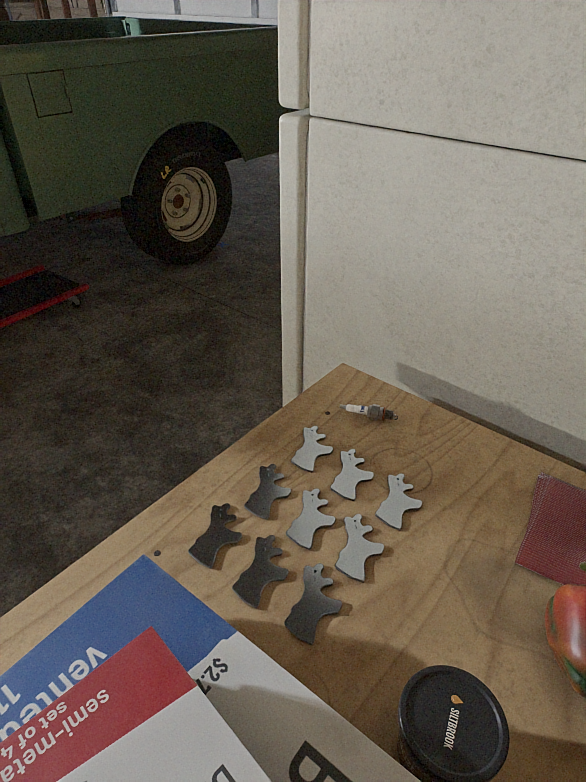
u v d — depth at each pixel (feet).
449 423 2.446
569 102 1.858
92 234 11.755
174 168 9.210
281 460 2.255
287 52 2.484
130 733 1.034
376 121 2.357
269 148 10.622
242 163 16.458
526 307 2.308
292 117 2.653
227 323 8.668
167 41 8.068
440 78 2.098
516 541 1.927
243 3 16.657
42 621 1.683
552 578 1.791
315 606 1.712
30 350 8.020
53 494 5.753
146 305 9.152
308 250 2.980
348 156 2.532
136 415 6.811
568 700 1.499
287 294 3.262
